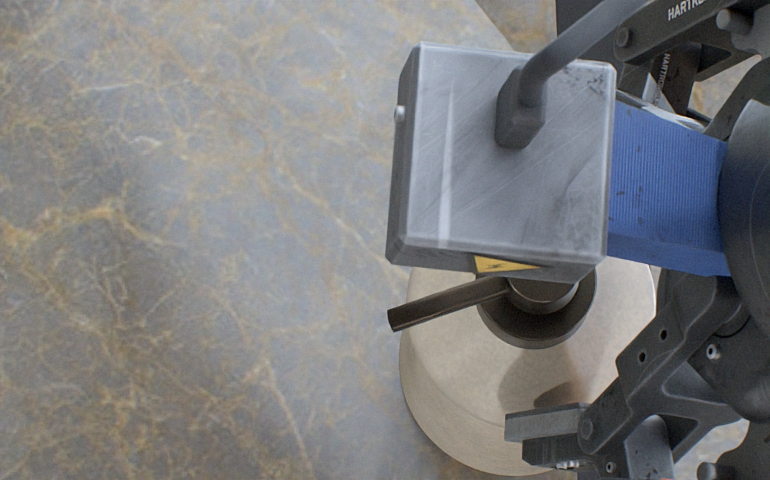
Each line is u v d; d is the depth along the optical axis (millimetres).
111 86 692
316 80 691
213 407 671
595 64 413
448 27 694
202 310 677
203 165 687
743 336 452
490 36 693
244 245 681
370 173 685
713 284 451
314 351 674
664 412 484
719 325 458
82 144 689
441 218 402
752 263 417
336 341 674
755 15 479
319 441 668
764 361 444
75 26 697
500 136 401
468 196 404
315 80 691
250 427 669
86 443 670
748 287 420
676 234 420
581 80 412
